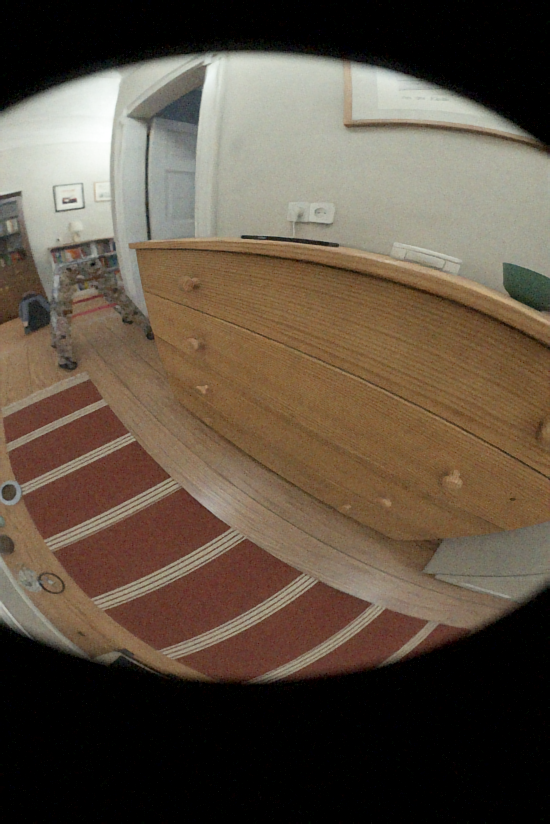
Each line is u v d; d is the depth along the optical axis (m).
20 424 0.796
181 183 1.141
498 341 0.128
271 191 0.506
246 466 0.771
